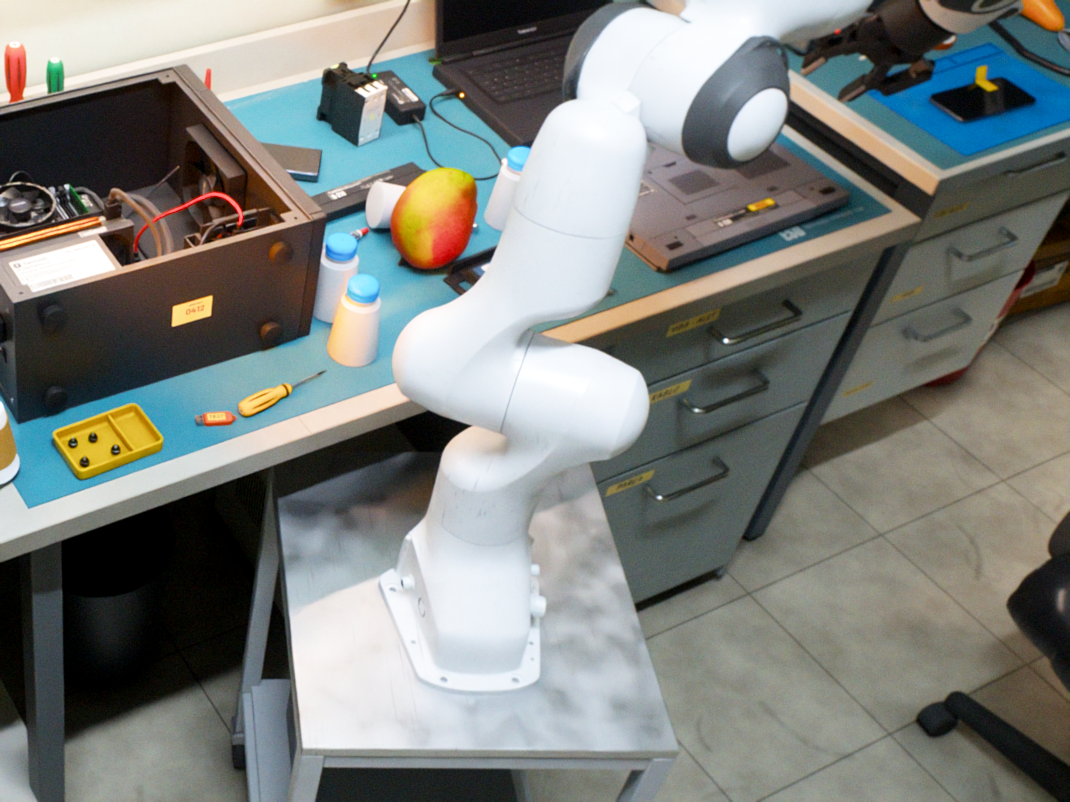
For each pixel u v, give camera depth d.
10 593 2.592
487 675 1.619
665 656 2.532
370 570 1.736
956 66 2.300
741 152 1.284
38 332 1.608
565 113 1.320
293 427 1.706
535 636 1.661
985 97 2.220
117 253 1.769
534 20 2.282
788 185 2.027
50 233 1.724
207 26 2.146
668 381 2.066
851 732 2.431
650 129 1.327
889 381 2.597
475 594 1.596
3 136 1.866
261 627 2.099
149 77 1.897
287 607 1.695
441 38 2.225
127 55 2.114
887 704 2.473
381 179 2.032
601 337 1.849
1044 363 3.110
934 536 2.748
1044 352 3.135
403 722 1.585
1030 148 2.151
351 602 1.701
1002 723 2.339
